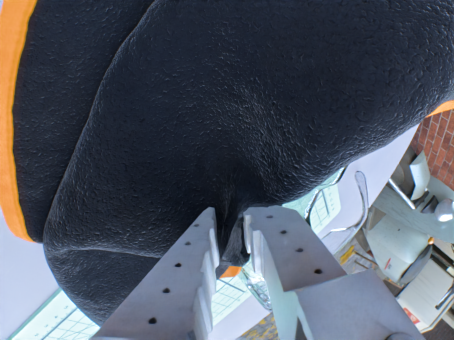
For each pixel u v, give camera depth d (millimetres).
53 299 128
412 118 64
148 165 95
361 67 63
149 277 76
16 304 118
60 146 94
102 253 118
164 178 99
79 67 81
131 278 126
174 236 106
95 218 91
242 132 94
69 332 150
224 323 289
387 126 66
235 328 320
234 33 73
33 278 117
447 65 57
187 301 67
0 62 65
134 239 99
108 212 92
